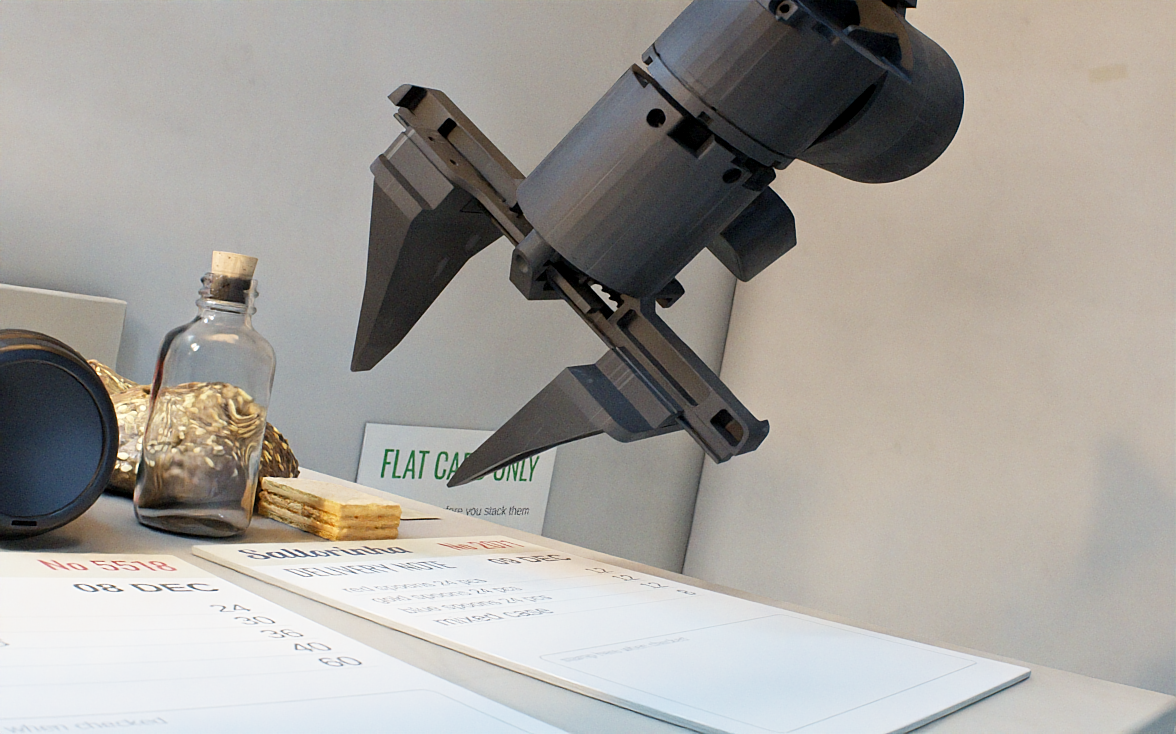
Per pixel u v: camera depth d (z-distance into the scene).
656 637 0.368
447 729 0.254
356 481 0.943
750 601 0.445
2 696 0.222
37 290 0.714
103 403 0.371
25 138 0.714
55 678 0.240
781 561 1.208
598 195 0.388
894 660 0.378
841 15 0.410
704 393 0.406
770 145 0.378
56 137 0.729
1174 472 0.992
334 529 0.456
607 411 0.388
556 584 0.427
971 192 1.130
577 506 1.140
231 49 0.811
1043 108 1.094
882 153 0.422
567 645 0.343
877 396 1.166
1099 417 1.037
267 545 0.415
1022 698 0.357
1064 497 1.048
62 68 0.724
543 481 1.096
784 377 1.228
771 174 0.402
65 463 0.364
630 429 0.389
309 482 0.495
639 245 0.393
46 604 0.293
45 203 0.730
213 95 0.807
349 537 0.459
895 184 1.177
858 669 0.360
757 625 0.405
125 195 0.770
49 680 0.238
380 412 0.953
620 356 0.406
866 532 1.158
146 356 0.798
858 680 0.346
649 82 0.393
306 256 0.883
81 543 0.379
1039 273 1.083
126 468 0.463
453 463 1.013
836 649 0.384
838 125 0.408
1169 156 1.020
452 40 0.954
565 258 0.396
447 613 0.360
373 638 0.329
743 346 1.260
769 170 0.405
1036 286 1.084
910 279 1.158
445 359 0.996
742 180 0.385
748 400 1.250
